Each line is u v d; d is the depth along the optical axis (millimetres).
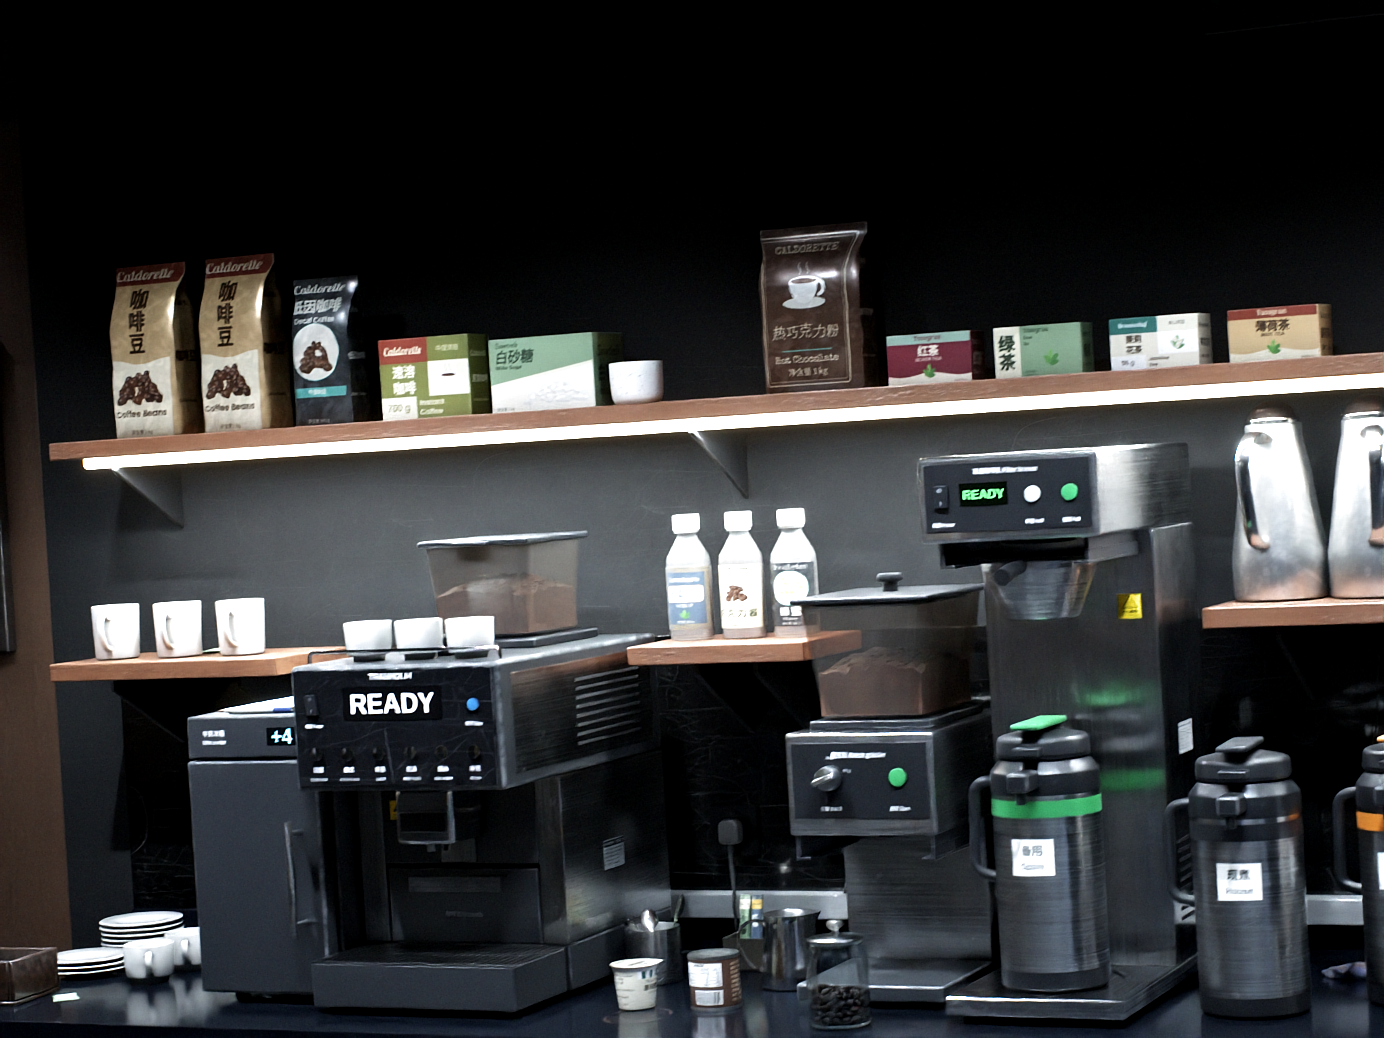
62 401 5440
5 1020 4666
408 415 4968
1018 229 4663
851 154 4774
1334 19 4435
